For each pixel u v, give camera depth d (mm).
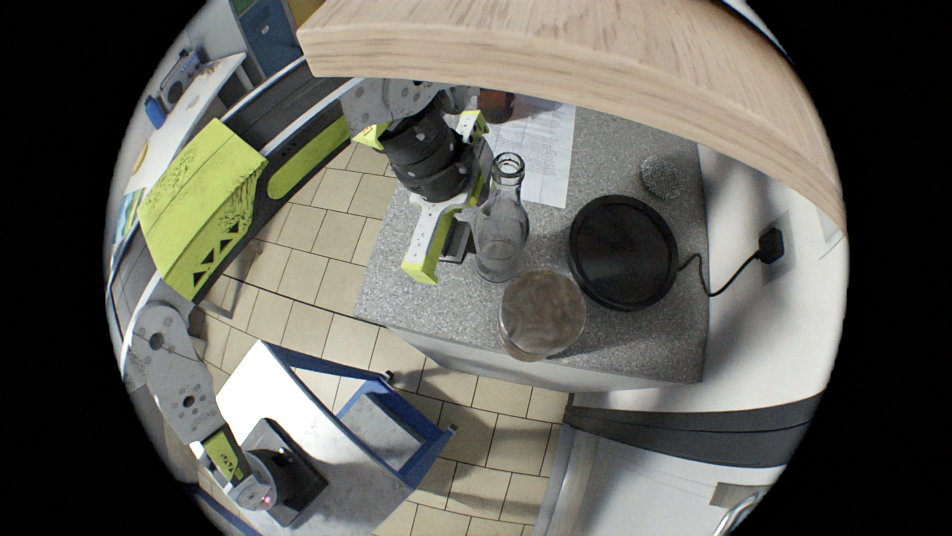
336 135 169
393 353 1350
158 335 120
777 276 321
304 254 1499
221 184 130
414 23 71
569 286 385
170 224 120
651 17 76
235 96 1303
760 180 379
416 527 1095
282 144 143
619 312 490
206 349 1332
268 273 1468
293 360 581
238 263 1487
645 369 460
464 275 512
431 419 1261
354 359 1340
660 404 568
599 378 584
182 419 145
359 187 1613
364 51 81
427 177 294
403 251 526
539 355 369
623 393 768
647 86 71
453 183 310
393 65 85
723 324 435
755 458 243
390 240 532
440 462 1200
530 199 553
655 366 460
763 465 241
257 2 897
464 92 258
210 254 133
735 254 437
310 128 151
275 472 365
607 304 478
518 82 83
